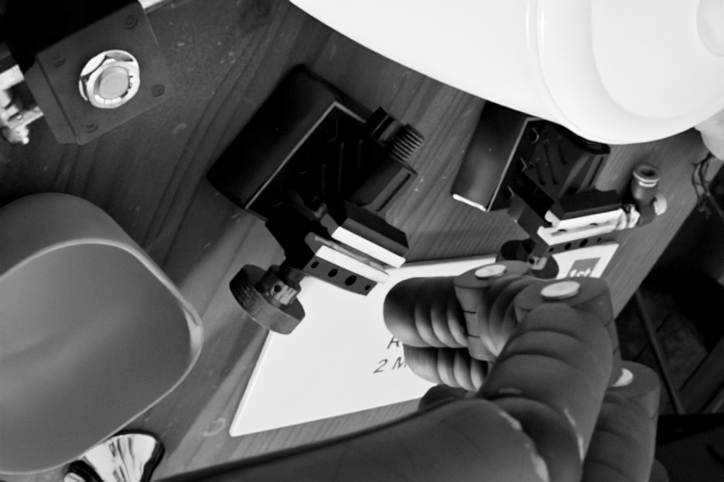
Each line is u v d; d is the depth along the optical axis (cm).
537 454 9.2
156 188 34.4
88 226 28.6
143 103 25.3
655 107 21.6
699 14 20.0
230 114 34.1
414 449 9.0
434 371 17.6
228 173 34.9
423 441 9.1
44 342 35.3
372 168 33.8
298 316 35.5
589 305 12.6
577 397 10.6
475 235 47.6
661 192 55.8
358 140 34.5
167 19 30.0
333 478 8.6
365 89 36.9
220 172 34.9
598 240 43.5
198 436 45.9
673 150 53.3
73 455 34.3
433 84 38.8
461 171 43.2
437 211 44.5
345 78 36.0
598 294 12.7
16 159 30.2
